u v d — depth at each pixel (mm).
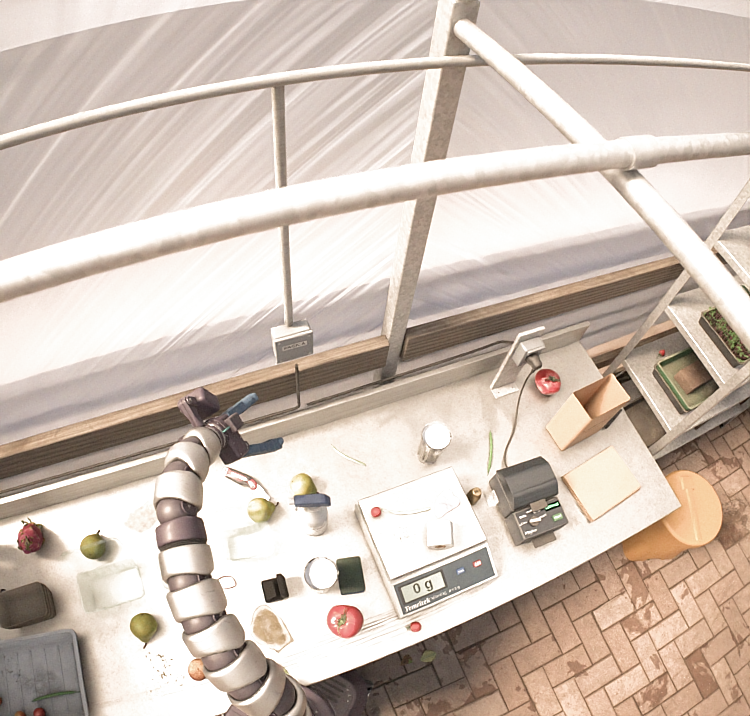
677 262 1759
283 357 1255
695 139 535
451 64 772
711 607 2180
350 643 1252
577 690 1968
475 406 1661
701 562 2307
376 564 1353
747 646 2072
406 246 1157
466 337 1585
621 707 1926
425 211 1079
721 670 2011
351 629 1219
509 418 1647
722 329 1781
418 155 971
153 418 1295
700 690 1962
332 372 1452
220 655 785
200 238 391
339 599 1312
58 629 1180
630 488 1523
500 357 1680
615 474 1545
